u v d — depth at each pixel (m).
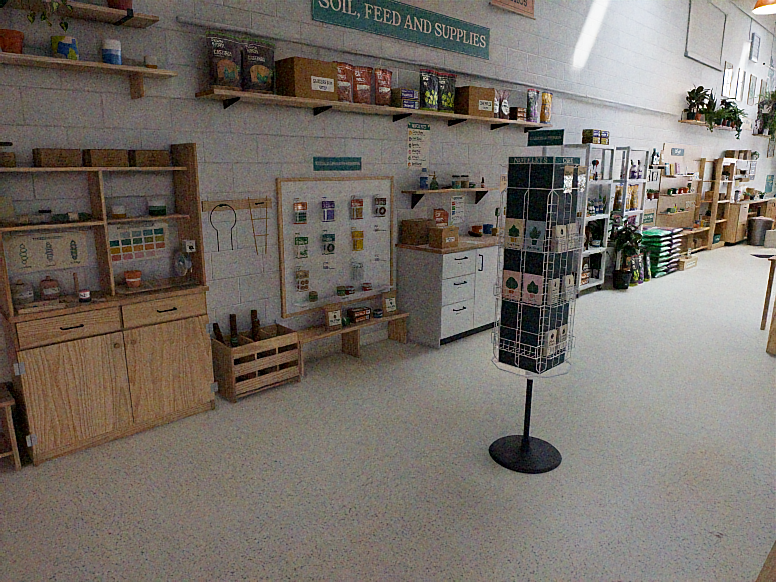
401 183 4.909
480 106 5.111
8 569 2.146
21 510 2.523
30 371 2.788
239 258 3.902
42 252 3.027
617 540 2.345
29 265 2.993
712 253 10.228
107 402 3.090
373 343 4.971
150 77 3.255
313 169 4.216
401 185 4.913
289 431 3.318
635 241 6.939
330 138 4.281
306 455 3.043
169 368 3.318
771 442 3.176
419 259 4.808
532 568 2.182
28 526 2.411
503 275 2.808
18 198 2.904
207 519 2.481
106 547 2.286
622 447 3.131
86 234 3.171
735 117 10.641
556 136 2.616
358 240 4.524
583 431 3.324
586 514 2.524
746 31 11.242
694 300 6.598
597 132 6.397
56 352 2.860
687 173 9.832
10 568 2.152
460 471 2.887
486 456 3.038
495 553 2.269
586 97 6.892
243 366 3.707
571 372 4.280
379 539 2.355
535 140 2.701
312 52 4.033
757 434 3.273
